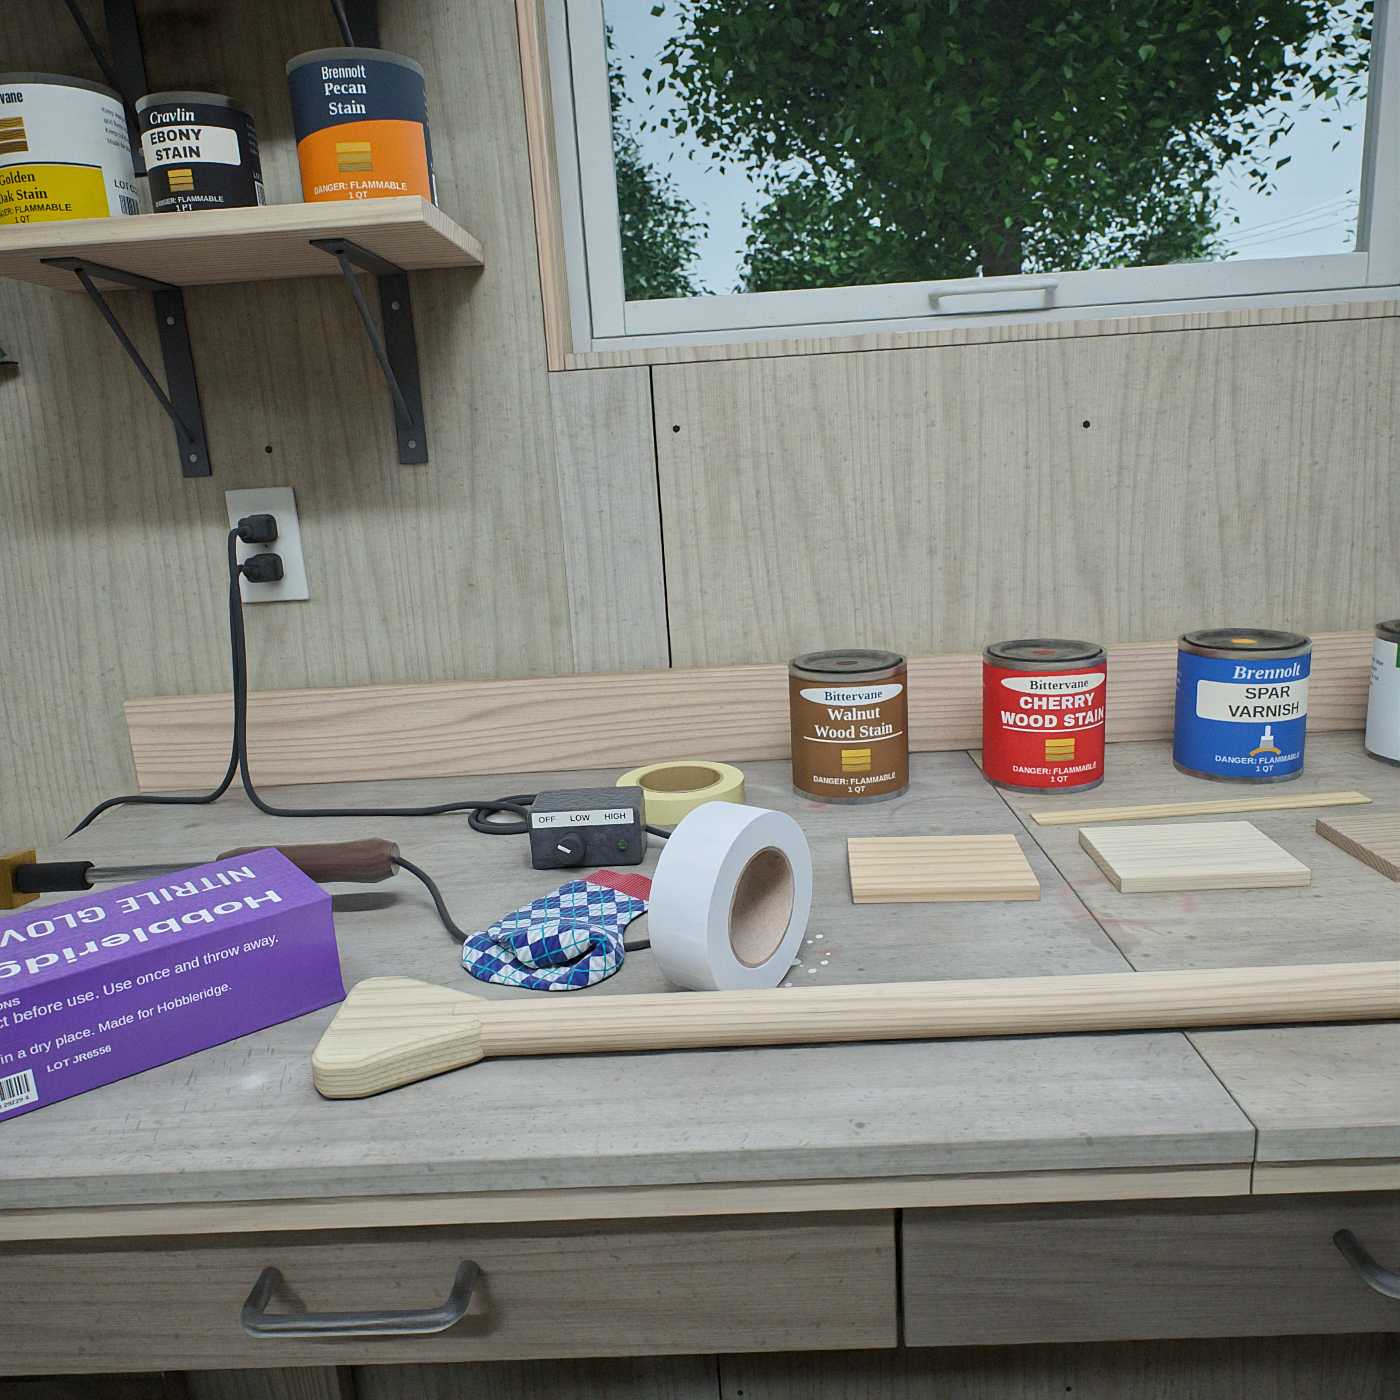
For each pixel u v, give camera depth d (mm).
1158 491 1075
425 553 1106
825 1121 535
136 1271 602
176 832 1022
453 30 992
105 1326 612
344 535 1103
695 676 1110
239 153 881
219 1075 608
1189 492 1074
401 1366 1345
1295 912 722
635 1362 1336
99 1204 534
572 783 1095
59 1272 604
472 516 1096
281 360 1064
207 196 870
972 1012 587
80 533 1109
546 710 1122
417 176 896
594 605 1114
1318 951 669
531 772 1140
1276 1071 552
